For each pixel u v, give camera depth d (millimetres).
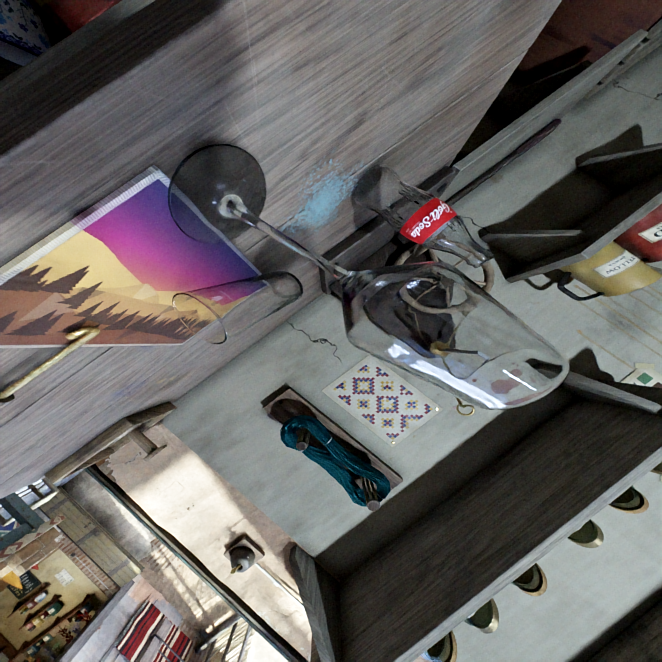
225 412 617
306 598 487
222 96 103
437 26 142
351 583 543
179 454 612
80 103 79
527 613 546
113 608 3438
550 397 592
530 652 538
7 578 3344
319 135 156
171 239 147
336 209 262
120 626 3349
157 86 87
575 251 461
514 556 398
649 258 516
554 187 646
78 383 231
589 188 642
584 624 539
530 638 541
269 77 108
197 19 80
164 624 2391
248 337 518
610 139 654
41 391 203
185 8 81
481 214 646
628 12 492
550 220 637
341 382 612
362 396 607
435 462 586
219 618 3829
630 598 541
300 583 508
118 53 80
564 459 480
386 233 425
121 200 109
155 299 188
